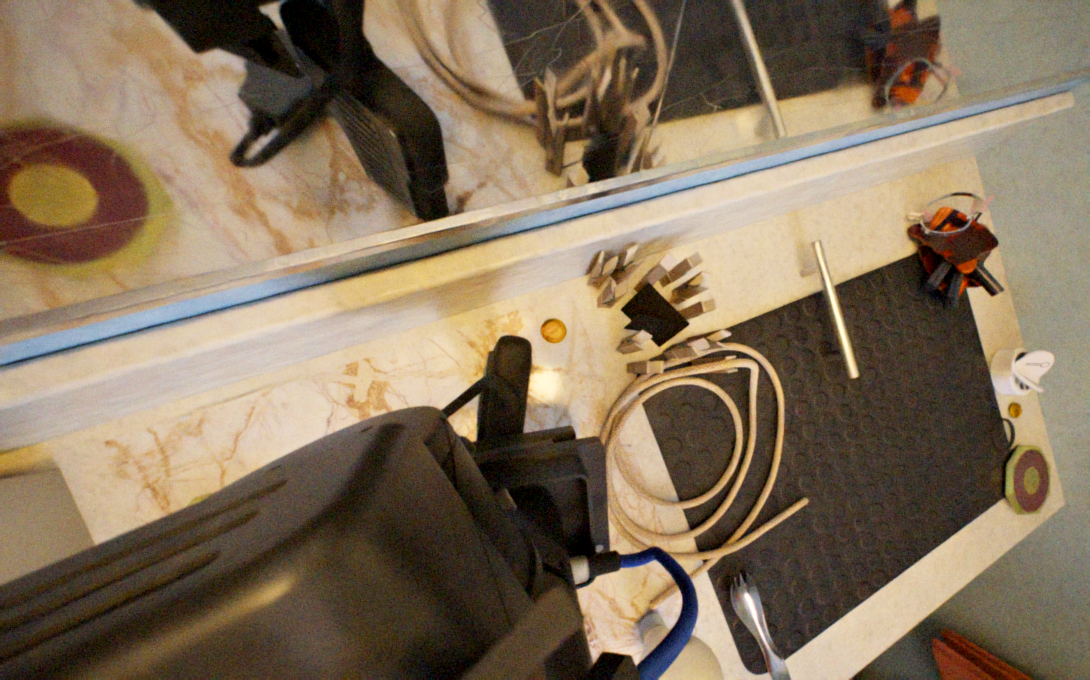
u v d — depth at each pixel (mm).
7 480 216
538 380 330
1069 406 513
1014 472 505
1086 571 570
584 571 159
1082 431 510
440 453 70
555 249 239
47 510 229
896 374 454
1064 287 472
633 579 355
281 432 274
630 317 351
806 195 352
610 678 89
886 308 449
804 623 411
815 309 417
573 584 130
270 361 245
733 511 385
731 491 379
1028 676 729
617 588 351
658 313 339
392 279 211
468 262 223
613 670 91
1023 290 511
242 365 232
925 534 467
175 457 257
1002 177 486
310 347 247
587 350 343
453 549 55
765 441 397
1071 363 494
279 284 188
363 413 290
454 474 72
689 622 118
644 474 360
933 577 477
